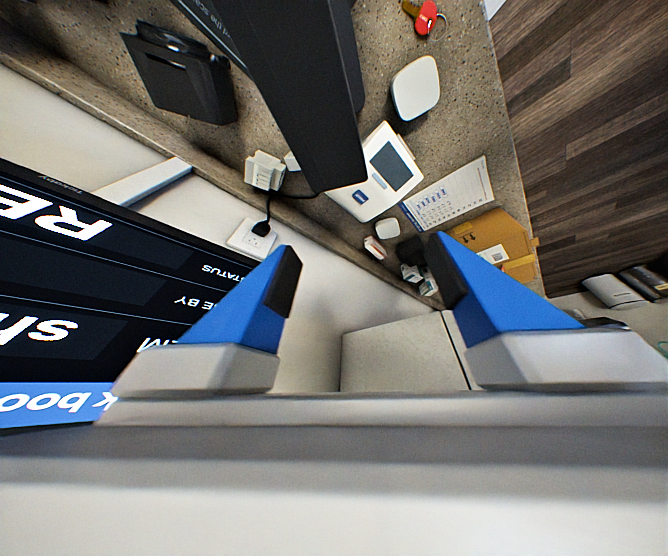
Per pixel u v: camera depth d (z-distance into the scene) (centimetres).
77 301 14.5
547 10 66.1
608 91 84.8
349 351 38.4
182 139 36.0
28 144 21.9
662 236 170.3
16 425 10.8
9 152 20.6
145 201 27.8
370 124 35.5
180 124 35.1
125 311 16.0
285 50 10.2
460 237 55.5
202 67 24.3
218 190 38.5
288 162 36.1
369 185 35.3
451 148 39.4
